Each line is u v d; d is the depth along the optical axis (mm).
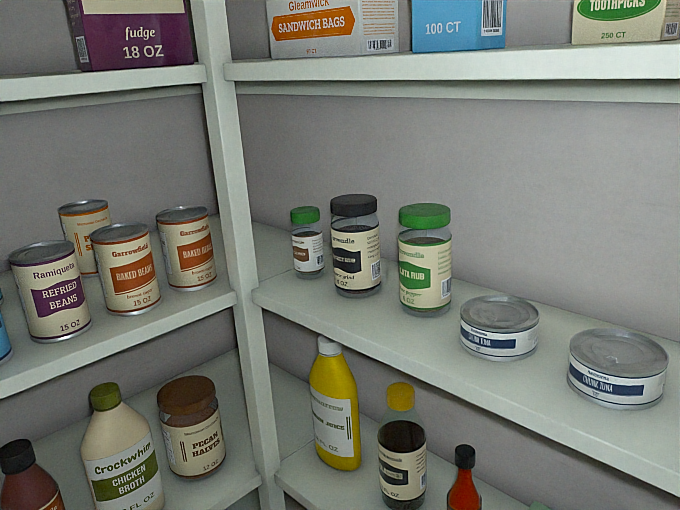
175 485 939
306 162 1004
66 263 702
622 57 387
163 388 945
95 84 638
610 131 618
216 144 761
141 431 828
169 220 807
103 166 1057
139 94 1058
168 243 823
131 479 825
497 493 882
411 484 830
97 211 903
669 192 592
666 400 530
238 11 1022
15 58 922
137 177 1108
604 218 649
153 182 1133
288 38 736
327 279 856
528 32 652
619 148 616
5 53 910
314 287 831
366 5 637
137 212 1123
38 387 1058
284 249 998
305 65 616
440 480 915
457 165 774
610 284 666
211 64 717
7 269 979
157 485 869
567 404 533
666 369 523
